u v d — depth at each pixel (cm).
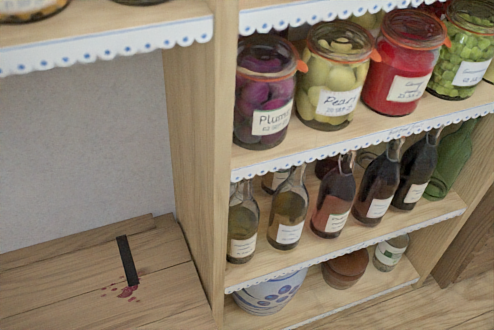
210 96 65.2
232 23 55.9
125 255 116.4
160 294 110.6
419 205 125.5
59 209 112.1
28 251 115.6
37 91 87.4
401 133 87.8
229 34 56.8
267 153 79.2
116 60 88.9
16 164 97.6
